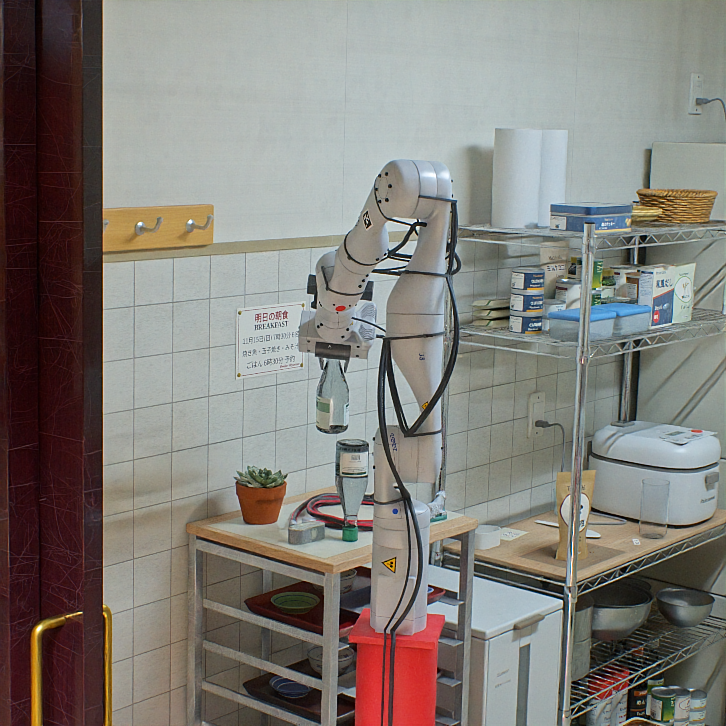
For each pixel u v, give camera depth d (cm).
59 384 184.3
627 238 425.2
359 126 331.3
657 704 404.4
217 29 295.4
